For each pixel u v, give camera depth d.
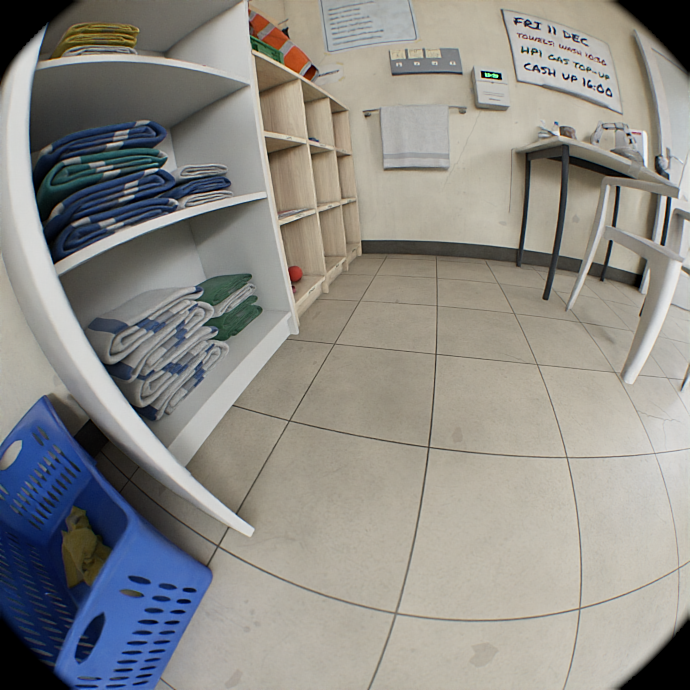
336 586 0.294
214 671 0.141
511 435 0.481
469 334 0.814
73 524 0.268
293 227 1.060
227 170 0.607
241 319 0.785
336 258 1.383
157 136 0.348
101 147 0.232
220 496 0.436
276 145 0.759
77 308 0.442
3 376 0.234
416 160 1.199
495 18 0.466
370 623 0.237
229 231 0.750
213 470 0.488
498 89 0.766
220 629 0.215
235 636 0.209
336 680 0.154
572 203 1.043
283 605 0.266
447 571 0.290
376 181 1.418
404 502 0.408
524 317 0.869
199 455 0.521
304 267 1.165
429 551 0.325
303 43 0.897
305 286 1.069
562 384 0.566
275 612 0.254
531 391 0.571
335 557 0.336
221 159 0.603
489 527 0.335
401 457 0.488
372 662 0.179
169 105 0.396
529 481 0.384
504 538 0.310
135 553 0.158
